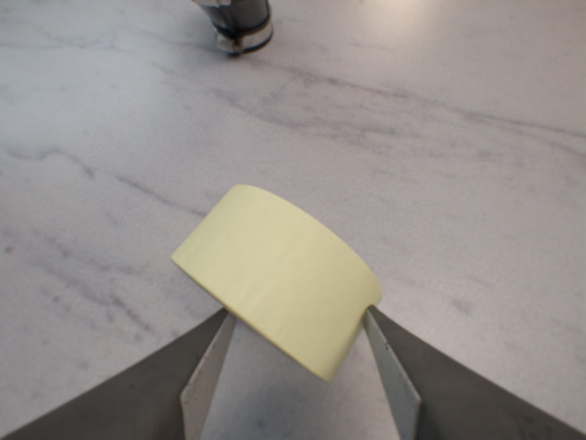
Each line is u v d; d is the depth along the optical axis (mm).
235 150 275
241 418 195
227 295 122
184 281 231
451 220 243
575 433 68
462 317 215
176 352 103
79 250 243
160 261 237
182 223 249
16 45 339
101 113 297
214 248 134
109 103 302
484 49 314
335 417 194
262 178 263
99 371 209
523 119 279
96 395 81
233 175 265
